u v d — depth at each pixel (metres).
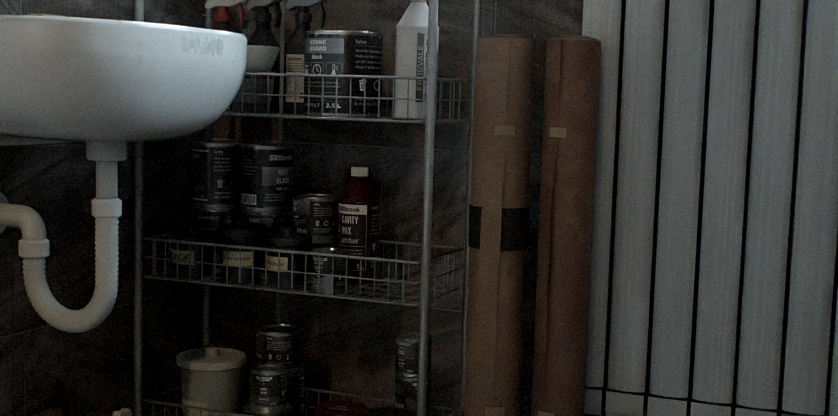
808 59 1.991
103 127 1.675
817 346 2.024
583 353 2.101
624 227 2.137
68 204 2.173
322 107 2.049
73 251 2.196
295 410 2.304
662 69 2.144
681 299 2.108
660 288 2.123
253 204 2.253
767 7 2.006
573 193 2.050
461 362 2.246
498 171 2.074
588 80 2.034
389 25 2.411
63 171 2.153
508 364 2.124
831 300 2.016
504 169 2.079
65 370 2.197
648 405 2.149
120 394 2.367
